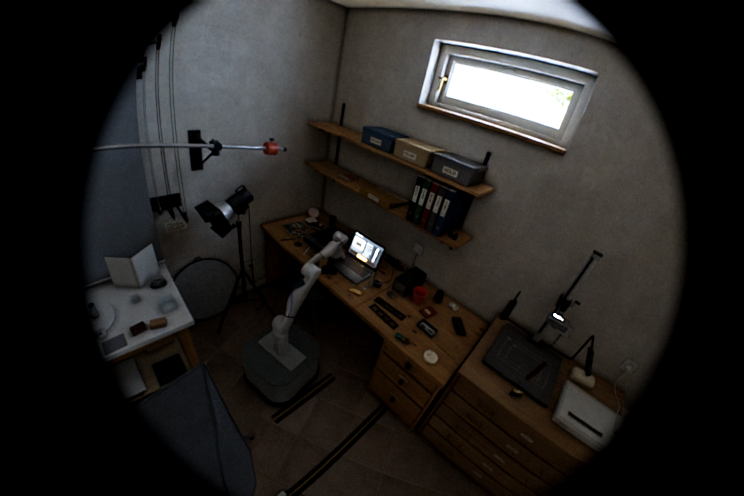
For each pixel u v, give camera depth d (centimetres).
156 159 153.1
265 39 166.0
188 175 173.6
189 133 160.8
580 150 129.5
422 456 170.9
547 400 126.8
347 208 262.1
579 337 153.5
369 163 227.4
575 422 115.9
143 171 139.5
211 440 58.3
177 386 64.1
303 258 212.2
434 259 210.6
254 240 243.3
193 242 199.0
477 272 189.2
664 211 110.0
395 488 150.7
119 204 136.2
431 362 152.9
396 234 229.5
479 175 156.6
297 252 217.1
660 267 116.5
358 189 211.2
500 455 135.4
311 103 218.7
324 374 209.8
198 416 60.8
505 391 131.3
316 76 209.1
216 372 188.8
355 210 255.3
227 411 80.0
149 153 148.3
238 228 190.8
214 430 60.1
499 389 131.8
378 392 196.0
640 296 126.1
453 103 180.8
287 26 171.5
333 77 221.1
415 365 154.4
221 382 183.6
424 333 173.1
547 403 125.2
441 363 155.9
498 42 138.9
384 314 179.7
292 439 163.8
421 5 152.7
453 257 198.8
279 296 269.3
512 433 126.4
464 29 148.1
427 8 156.0
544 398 127.6
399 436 180.3
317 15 182.2
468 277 195.1
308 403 187.3
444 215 162.4
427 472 162.3
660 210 111.3
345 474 152.7
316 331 243.7
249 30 155.5
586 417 118.8
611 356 142.5
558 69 131.8
